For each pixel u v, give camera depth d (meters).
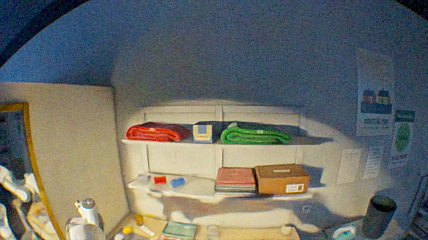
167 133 0.921
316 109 1.004
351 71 0.917
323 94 0.982
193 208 1.239
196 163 1.181
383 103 0.883
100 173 1.037
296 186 0.859
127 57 1.159
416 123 0.810
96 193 0.966
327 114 0.994
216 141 0.946
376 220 0.667
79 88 0.845
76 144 0.831
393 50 0.791
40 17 1.307
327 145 1.019
